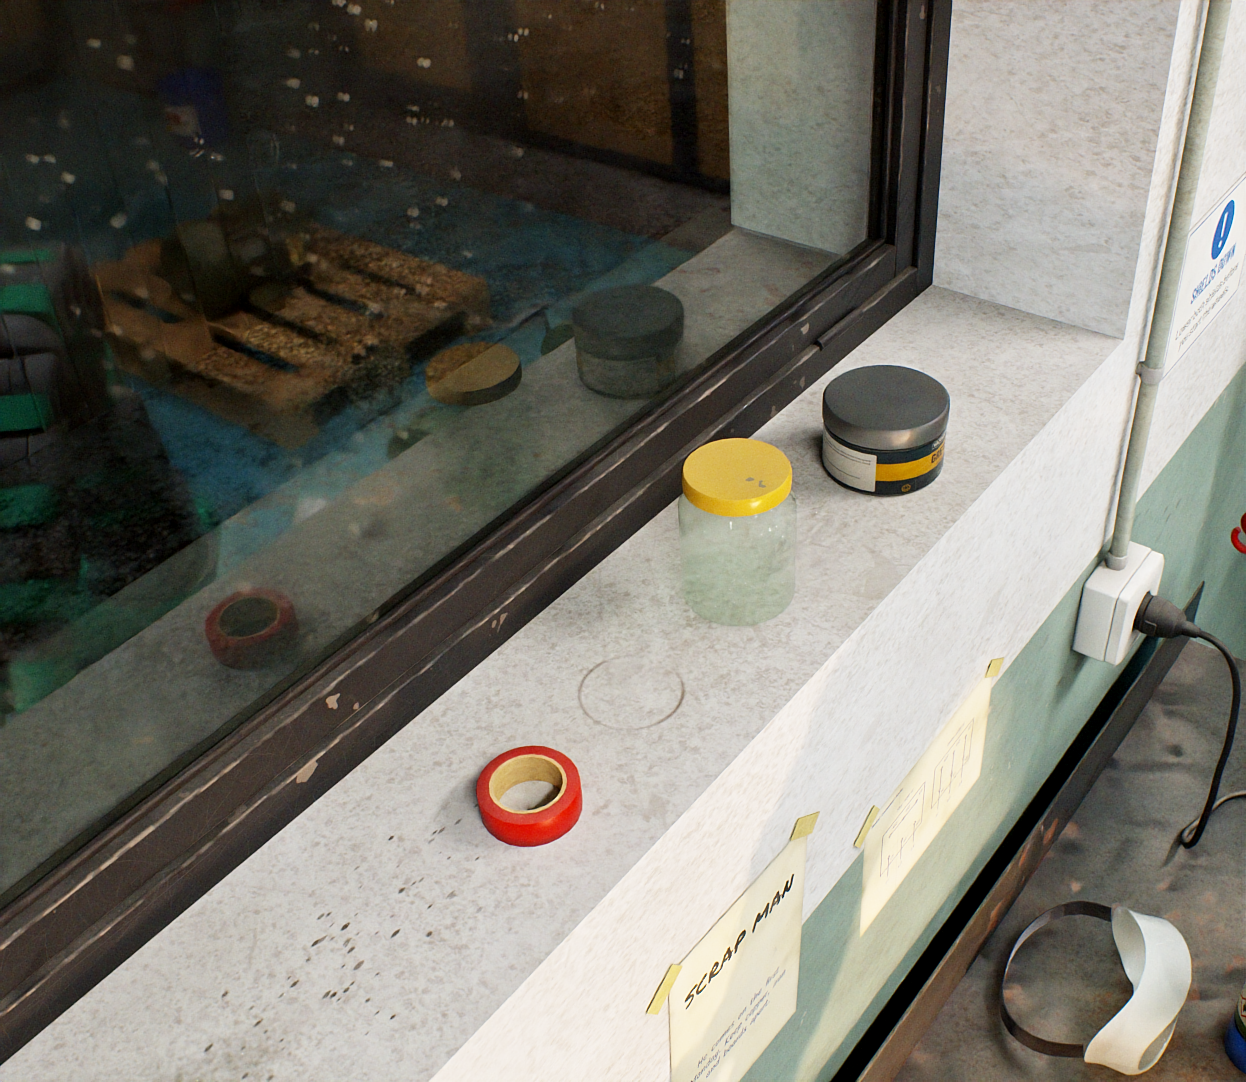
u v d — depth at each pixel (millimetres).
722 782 752
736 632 835
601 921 695
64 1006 652
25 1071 630
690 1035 852
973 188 1079
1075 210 1033
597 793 742
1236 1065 1177
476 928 679
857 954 1085
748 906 850
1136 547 1265
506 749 772
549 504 846
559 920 679
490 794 722
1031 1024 1233
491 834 724
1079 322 1083
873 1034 1221
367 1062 624
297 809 740
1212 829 1388
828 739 858
